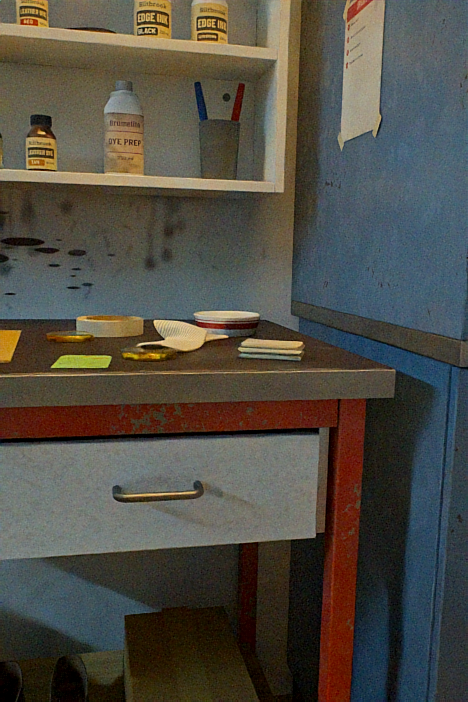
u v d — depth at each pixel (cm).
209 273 134.1
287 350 83.7
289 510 83.4
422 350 83.8
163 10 113.6
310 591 130.9
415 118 84.9
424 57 82.5
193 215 131.7
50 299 128.2
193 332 95.6
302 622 136.2
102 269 129.5
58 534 77.5
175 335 97.5
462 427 79.2
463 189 74.2
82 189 120.0
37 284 127.3
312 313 125.0
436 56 79.7
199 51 111.5
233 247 134.4
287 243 136.6
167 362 80.3
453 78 76.0
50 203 125.6
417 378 87.2
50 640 138.6
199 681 105.5
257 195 123.8
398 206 89.9
